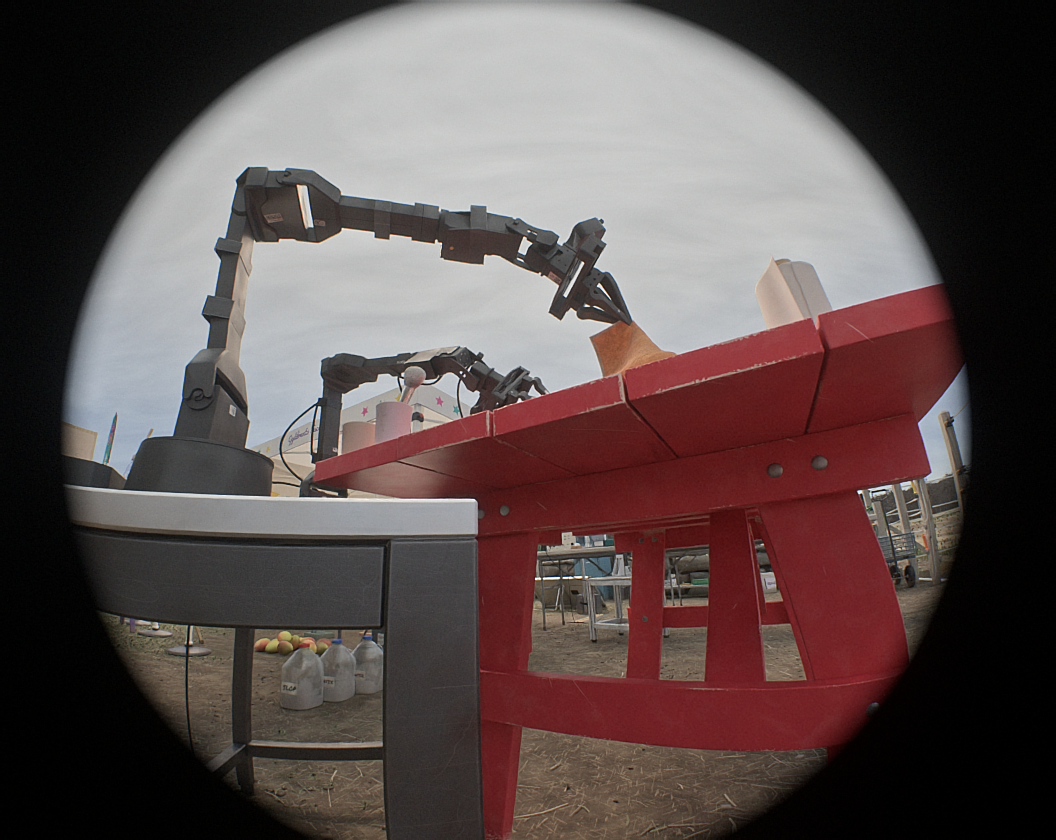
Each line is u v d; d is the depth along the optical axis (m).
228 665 2.076
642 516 0.632
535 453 0.572
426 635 0.141
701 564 6.904
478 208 0.532
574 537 3.988
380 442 0.648
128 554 0.127
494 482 0.741
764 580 5.800
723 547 0.856
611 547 3.507
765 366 0.344
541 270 0.564
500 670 0.706
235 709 0.786
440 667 0.138
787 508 0.554
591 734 0.576
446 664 0.139
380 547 0.150
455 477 0.694
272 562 0.139
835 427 0.512
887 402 0.430
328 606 0.139
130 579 0.125
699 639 2.678
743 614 0.655
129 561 0.127
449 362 0.731
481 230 0.525
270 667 2.123
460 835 0.119
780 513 0.558
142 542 0.130
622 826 0.678
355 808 0.754
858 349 0.314
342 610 0.139
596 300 0.533
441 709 0.133
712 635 0.639
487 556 0.815
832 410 0.451
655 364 0.402
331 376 0.873
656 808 0.732
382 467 0.612
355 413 3.480
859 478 0.483
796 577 0.523
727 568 0.786
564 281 0.543
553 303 0.590
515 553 0.782
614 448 0.563
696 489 0.598
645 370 0.407
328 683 1.584
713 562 0.821
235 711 0.785
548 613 5.231
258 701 1.483
